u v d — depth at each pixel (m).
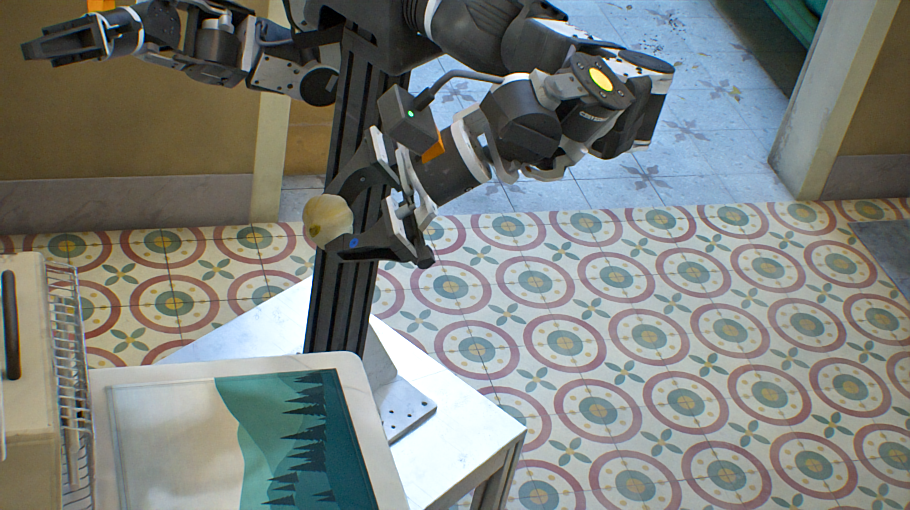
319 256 1.762
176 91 2.732
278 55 1.652
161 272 2.830
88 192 2.825
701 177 3.462
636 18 4.081
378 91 1.568
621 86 1.183
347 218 1.143
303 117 3.074
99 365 2.593
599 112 1.152
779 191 3.473
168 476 1.372
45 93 2.652
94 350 2.622
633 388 2.799
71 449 1.178
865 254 3.318
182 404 1.452
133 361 2.617
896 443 2.805
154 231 2.929
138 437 1.406
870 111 3.317
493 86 1.123
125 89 2.697
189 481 1.372
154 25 1.598
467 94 3.582
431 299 2.910
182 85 2.727
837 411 2.851
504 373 2.768
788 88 3.904
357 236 1.130
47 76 2.630
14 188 2.769
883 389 2.932
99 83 2.672
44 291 1.263
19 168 2.746
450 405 1.991
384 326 2.101
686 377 2.853
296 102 3.042
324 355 1.549
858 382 2.936
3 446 0.611
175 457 1.393
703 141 3.599
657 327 2.965
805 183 3.420
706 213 3.339
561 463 2.599
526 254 3.089
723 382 2.861
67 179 2.791
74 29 1.484
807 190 3.438
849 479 2.699
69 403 1.212
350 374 1.532
